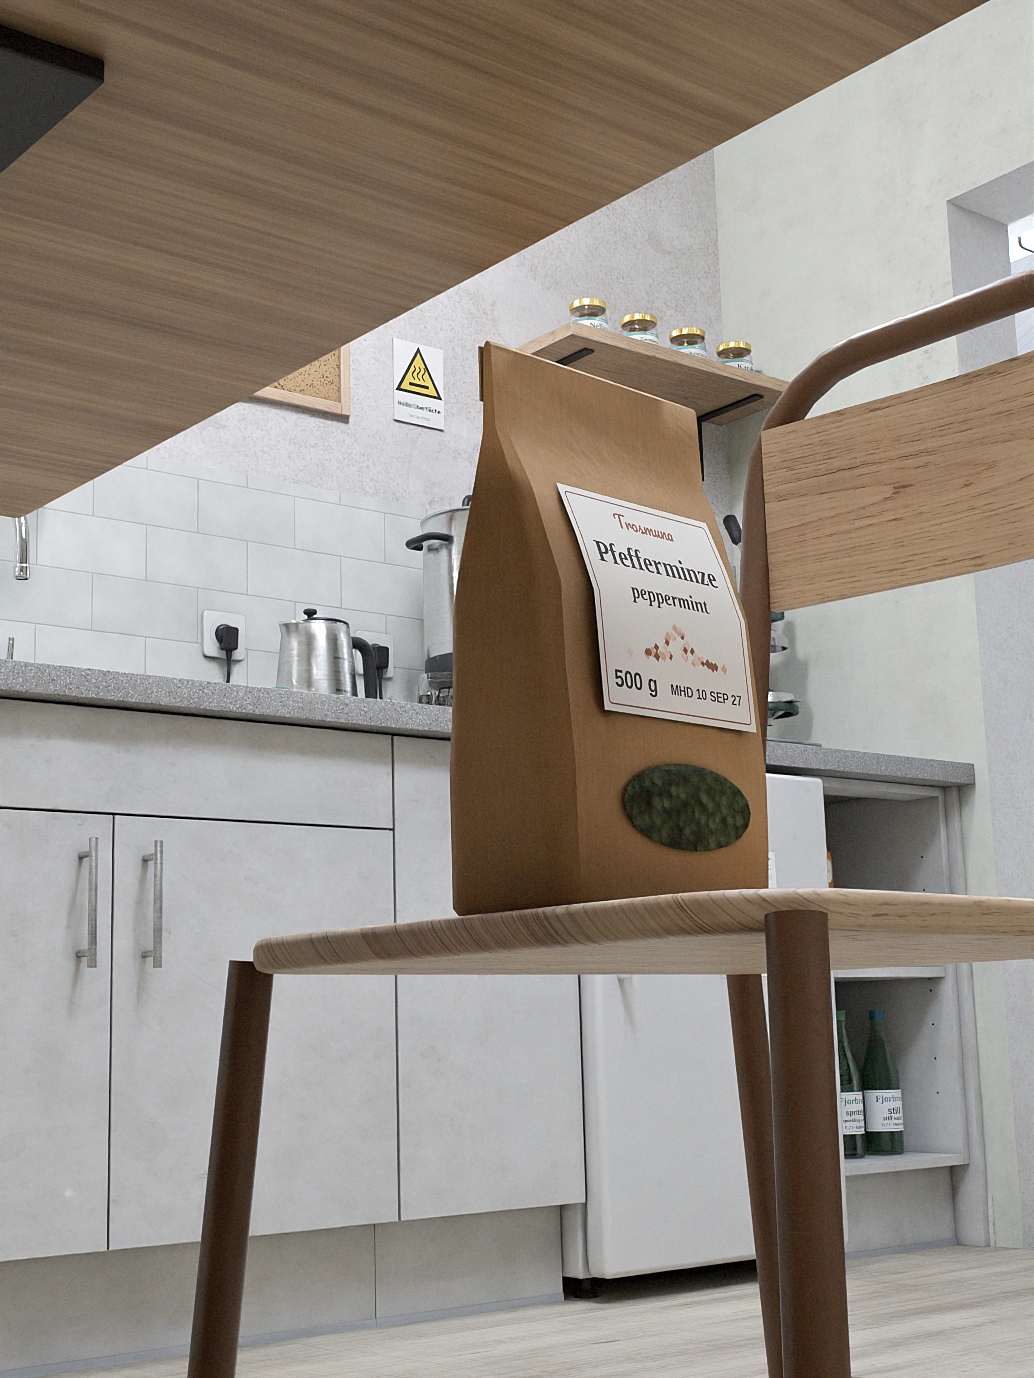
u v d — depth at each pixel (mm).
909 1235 3393
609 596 779
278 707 2608
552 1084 2854
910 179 3834
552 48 583
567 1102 2867
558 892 746
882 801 3684
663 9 562
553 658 764
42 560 3087
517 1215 2854
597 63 592
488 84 604
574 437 831
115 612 3156
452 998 2763
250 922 2571
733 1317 2668
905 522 1126
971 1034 3492
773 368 4099
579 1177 2858
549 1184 2820
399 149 646
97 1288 2418
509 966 874
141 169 655
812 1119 609
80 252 722
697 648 814
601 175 670
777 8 564
